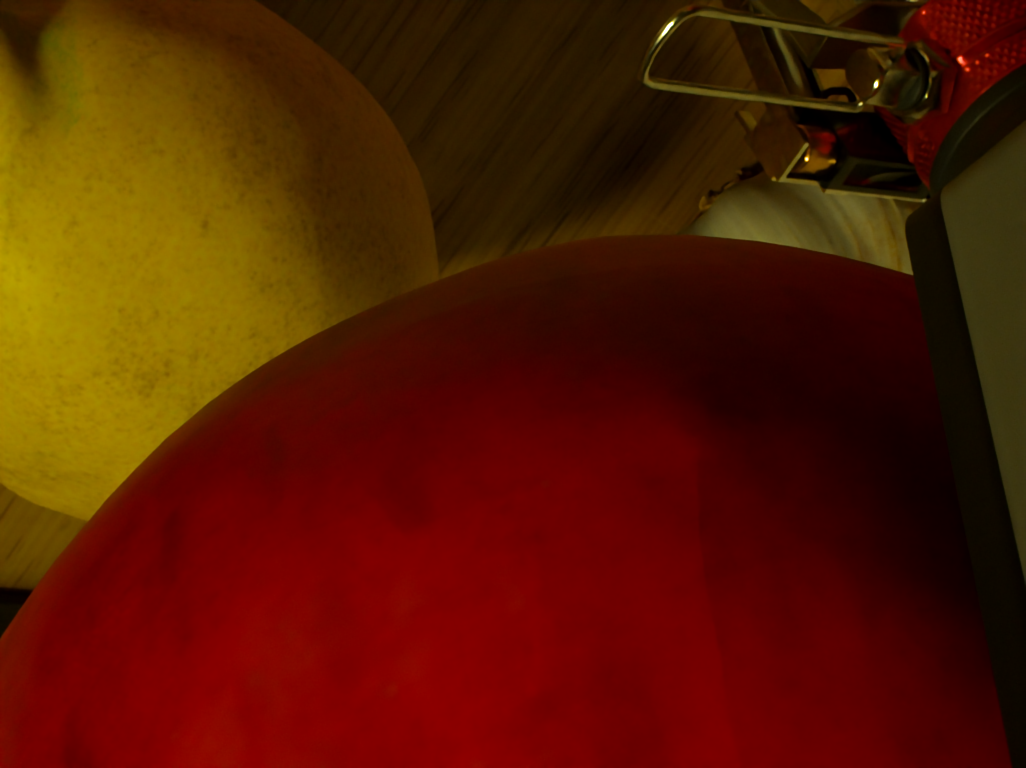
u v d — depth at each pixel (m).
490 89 0.472
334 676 0.102
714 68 0.491
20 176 0.370
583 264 0.118
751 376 0.107
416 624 0.102
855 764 0.095
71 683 0.112
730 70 0.493
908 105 0.404
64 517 0.510
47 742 0.111
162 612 0.110
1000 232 0.095
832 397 0.106
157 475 0.120
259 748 0.102
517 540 0.103
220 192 0.375
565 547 0.102
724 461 0.103
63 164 0.370
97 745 0.108
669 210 0.515
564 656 0.099
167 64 0.377
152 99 0.374
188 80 0.377
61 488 0.400
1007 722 0.079
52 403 0.381
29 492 0.405
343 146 0.391
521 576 0.101
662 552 0.100
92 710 0.109
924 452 0.104
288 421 0.115
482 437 0.107
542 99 0.479
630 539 0.101
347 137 0.392
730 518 0.101
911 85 0.403
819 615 0.098
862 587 0.099
